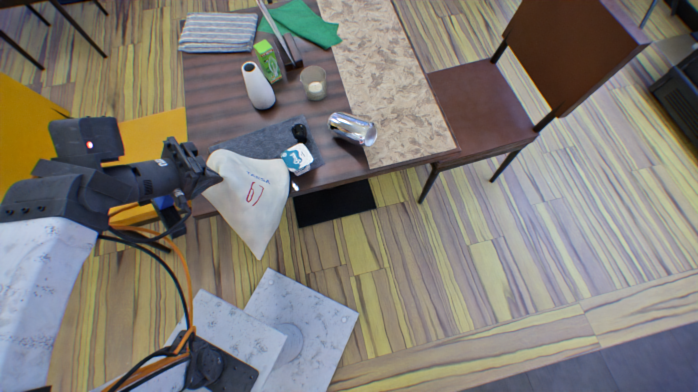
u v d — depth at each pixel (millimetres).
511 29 1148
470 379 1240
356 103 854
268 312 1333
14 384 259
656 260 1417
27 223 307
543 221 1493
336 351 1272
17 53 1948
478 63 1282
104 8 2102
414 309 1344
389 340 1297
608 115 1728
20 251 293
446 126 822
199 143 811
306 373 1242
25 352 273
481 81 1245
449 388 1229
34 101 962
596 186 1561
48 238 302
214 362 576
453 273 1401
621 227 1478
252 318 681
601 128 1695
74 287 1393
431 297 1362
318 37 941
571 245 1446
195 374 522
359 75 893
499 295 1363
